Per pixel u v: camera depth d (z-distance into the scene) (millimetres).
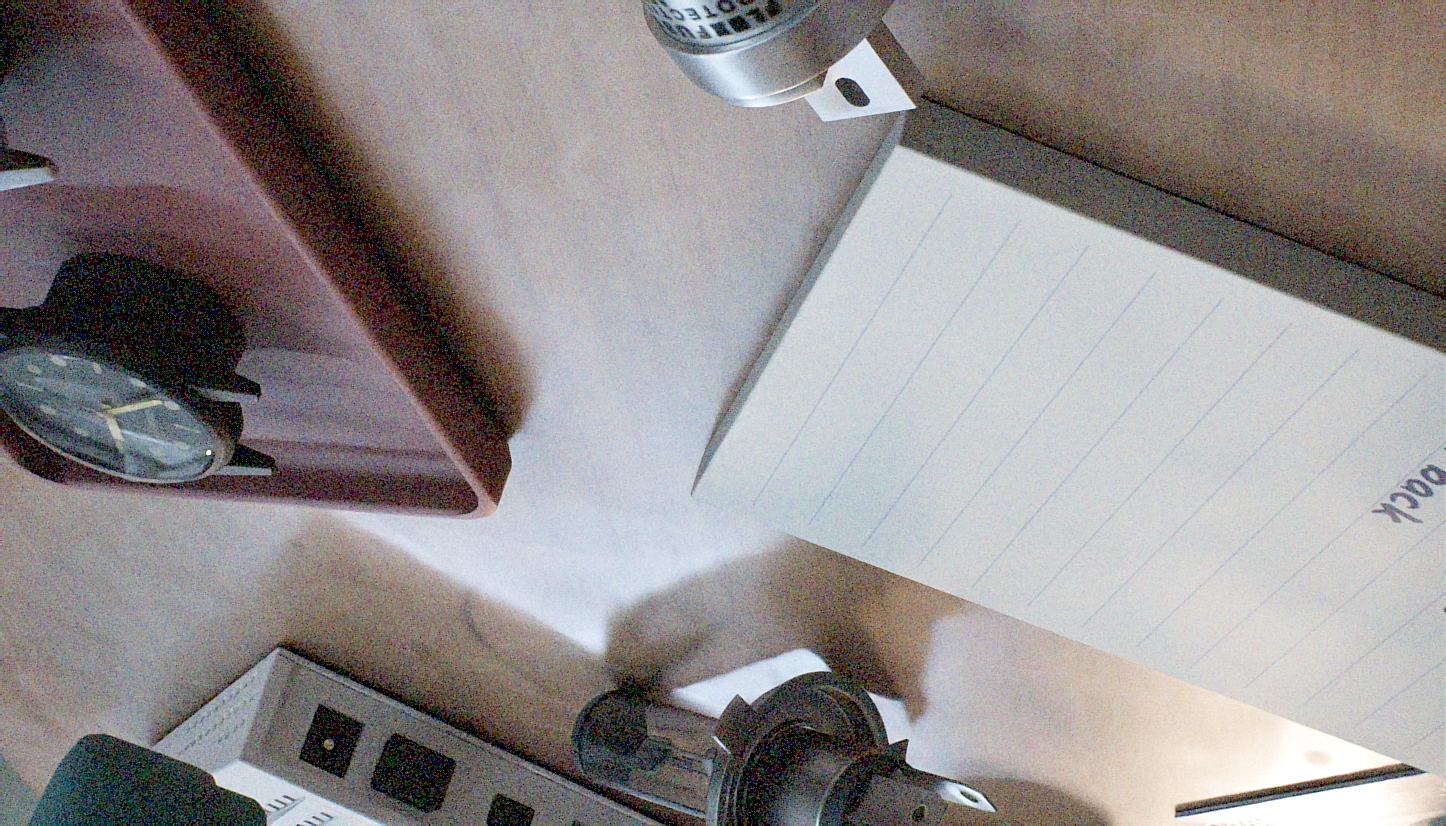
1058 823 516
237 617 538
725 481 421
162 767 148
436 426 423
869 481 409
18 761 645
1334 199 337
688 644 494
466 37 356
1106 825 511
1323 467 373
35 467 477
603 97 359
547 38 352
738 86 299
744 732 470
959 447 394
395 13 356
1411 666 412
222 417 417
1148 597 416
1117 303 353
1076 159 342
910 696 487
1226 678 431
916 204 346
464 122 373
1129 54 324
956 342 371
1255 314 347
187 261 417
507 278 404
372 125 379
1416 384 351
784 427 402
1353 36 311
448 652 525
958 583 429
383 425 445
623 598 485
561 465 449
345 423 448
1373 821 476
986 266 354
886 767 469
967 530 414
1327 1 307
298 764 536
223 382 412
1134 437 379
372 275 403
